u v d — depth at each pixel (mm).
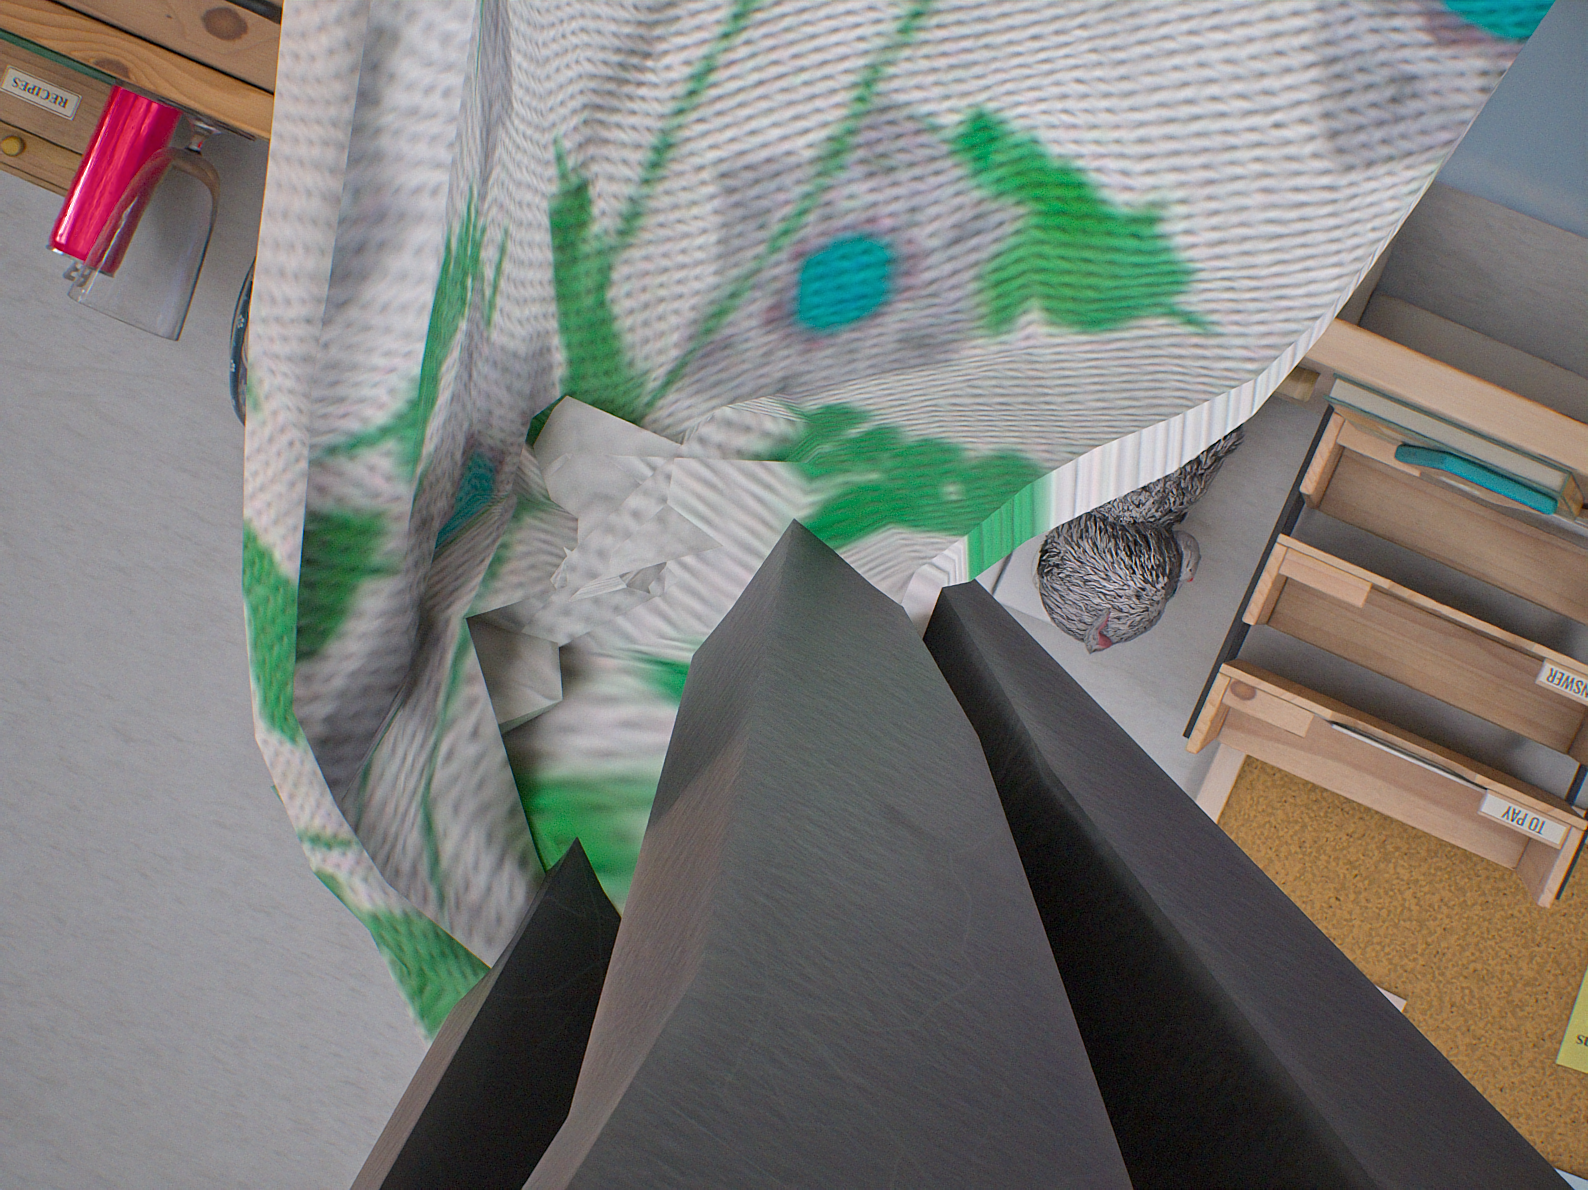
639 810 105
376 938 109
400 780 102
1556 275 2736
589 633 110
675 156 115
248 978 2884
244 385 2728
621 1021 78
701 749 94
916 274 115
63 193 2715
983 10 116
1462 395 2131
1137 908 93
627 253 113
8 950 2913
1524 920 2729
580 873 105
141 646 2896
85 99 2712
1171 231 114
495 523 104
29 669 2910
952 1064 76
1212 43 115
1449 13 116
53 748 2907
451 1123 98
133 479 2897
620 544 107
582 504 108
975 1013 79
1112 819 97
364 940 2870
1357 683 2758
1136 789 100
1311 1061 88
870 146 115
